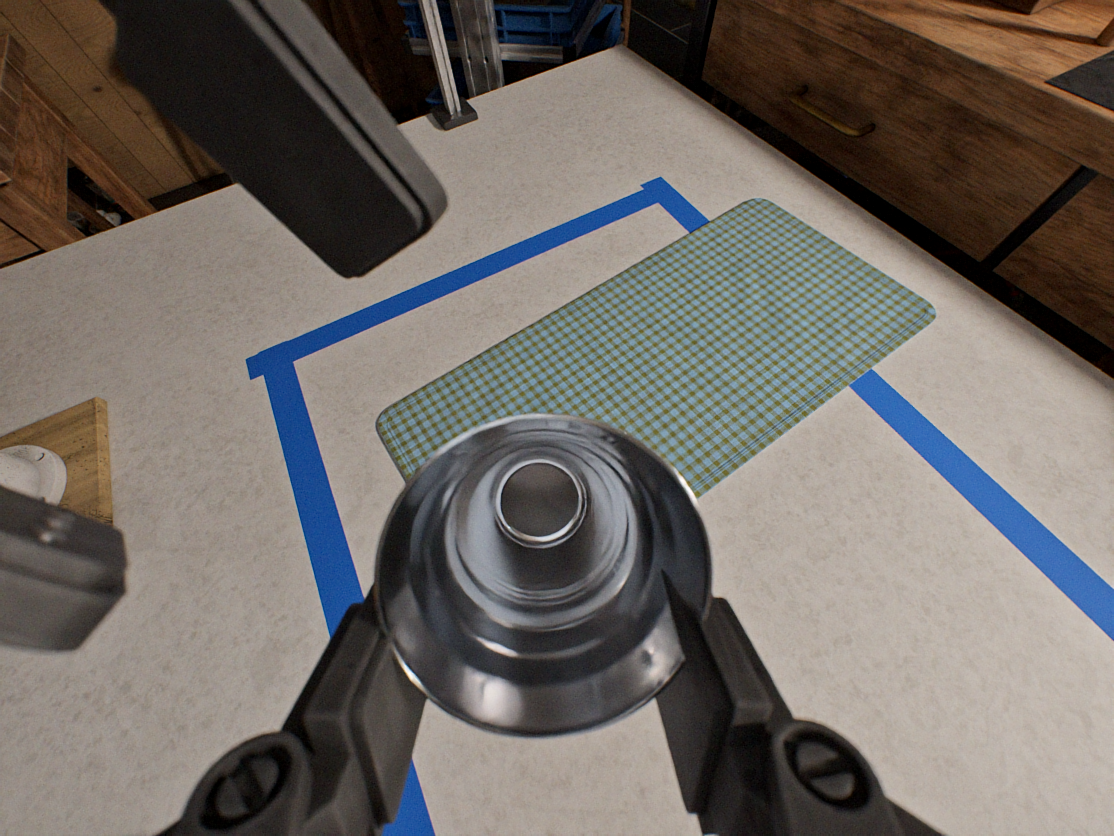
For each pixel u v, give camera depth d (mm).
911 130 511
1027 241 466
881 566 344
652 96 680
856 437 396
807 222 528
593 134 643
